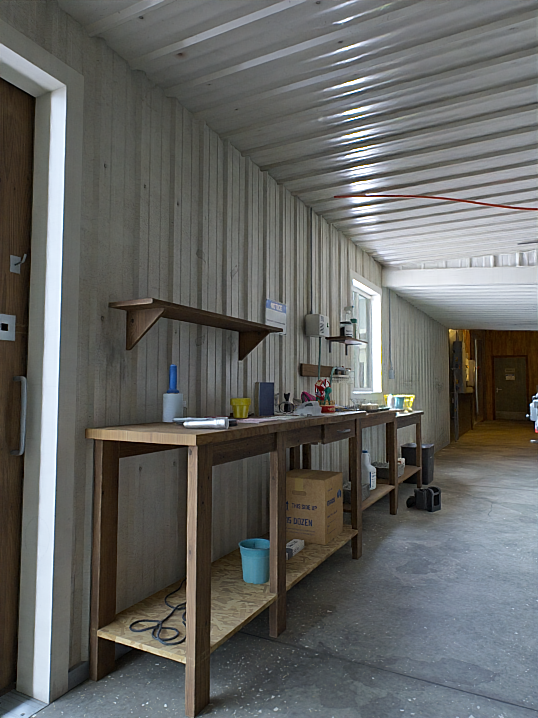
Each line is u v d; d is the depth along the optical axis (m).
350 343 4.382
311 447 3.773
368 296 5.435
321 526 2.831
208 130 2.665
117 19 1.869
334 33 1.955
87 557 1.868
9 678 1.771
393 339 5.985
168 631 1.819
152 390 2.224
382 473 4.707
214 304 2.673
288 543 2.712
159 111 2.315
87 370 1.904
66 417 1.785
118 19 1.868
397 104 2.451
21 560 1.792
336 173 3.242
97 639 1.825
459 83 2.282
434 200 3.702
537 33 1.961
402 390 6.352
